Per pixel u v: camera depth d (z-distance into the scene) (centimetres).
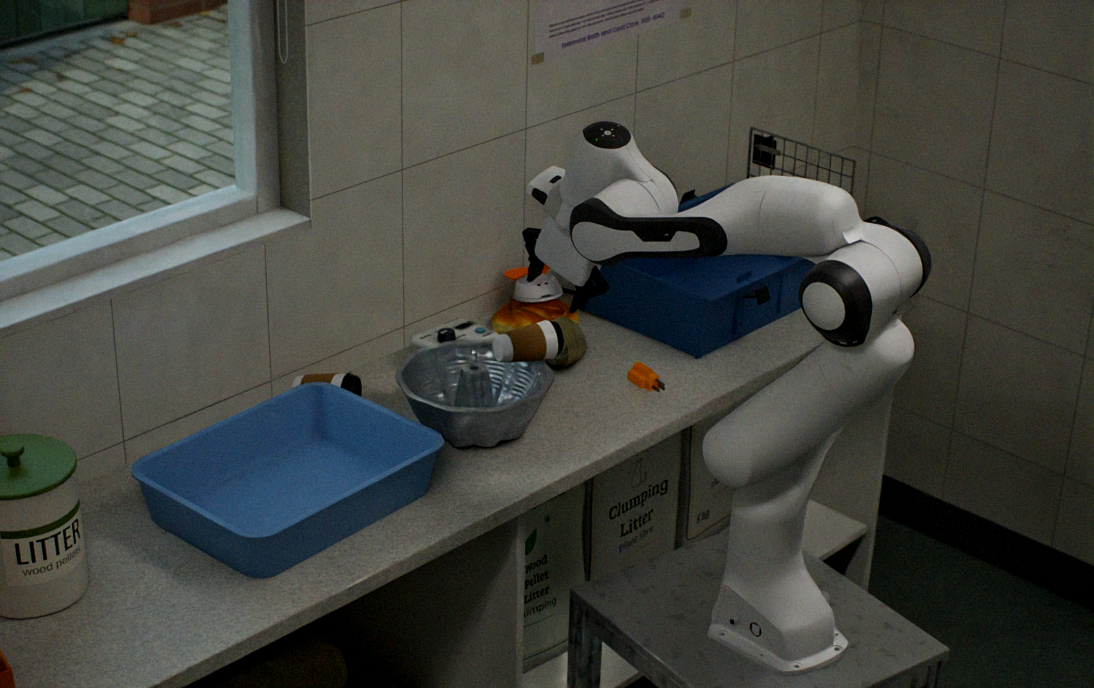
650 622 288.1
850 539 383.4
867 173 422.0
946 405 427.5
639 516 353.4
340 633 343.0
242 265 299.9
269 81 301.4
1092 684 390.6
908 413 436.1
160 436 299.0
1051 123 384.2
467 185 332.8
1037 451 413.6
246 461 294.3
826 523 387.4
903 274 248.8
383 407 295.6
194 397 301.7
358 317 323.7
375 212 318.1
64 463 254.0
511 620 305.6
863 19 408.7
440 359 313.4
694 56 368.5
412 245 327.6
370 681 317.3
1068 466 409.0
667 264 364.6
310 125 300.5
